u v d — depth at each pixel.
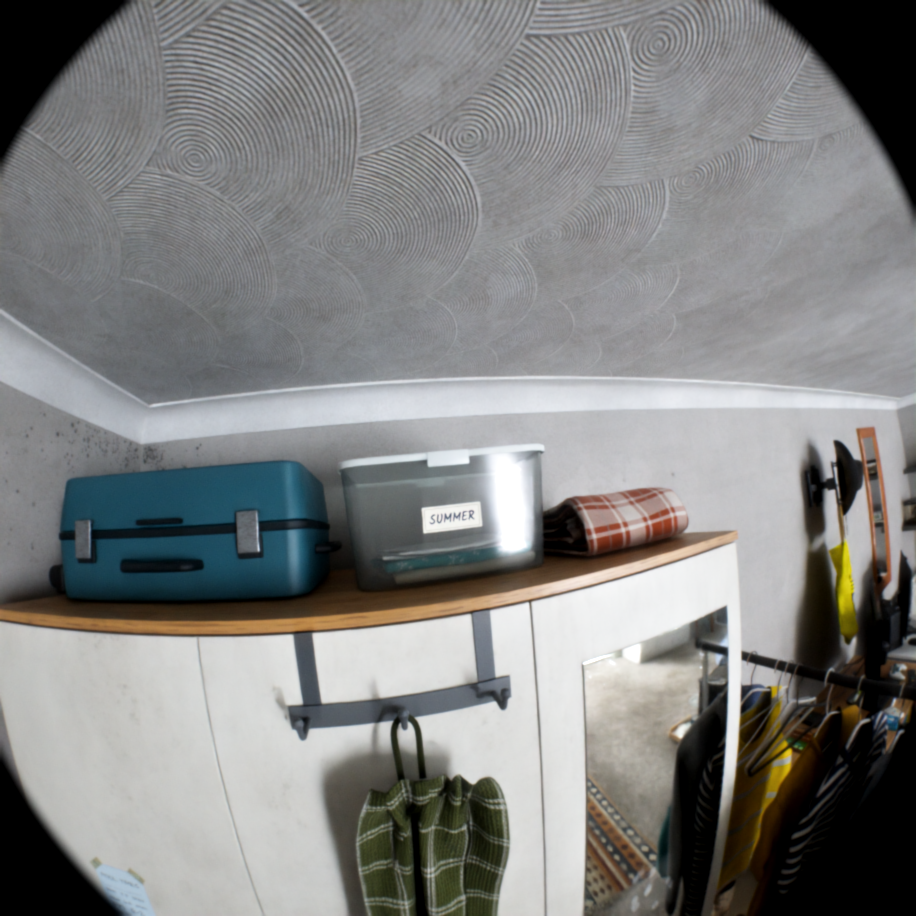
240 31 0.180
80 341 0.502
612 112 0.295
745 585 1.236
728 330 0.823
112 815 0.290
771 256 0.504
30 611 0.322
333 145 0.320
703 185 0.378
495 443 1.121
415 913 0.301
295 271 0.511
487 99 0.288
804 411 1.525
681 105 0.271
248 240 0.425
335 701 0.399
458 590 0.510
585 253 0.543
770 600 1.257
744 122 0.268
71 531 0.482
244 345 0.689
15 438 0.433
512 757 0.423
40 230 0.262
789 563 1.317
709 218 0.439
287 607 0.471
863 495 1.601
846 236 0.399
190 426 0.942
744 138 0.290
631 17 0.192
